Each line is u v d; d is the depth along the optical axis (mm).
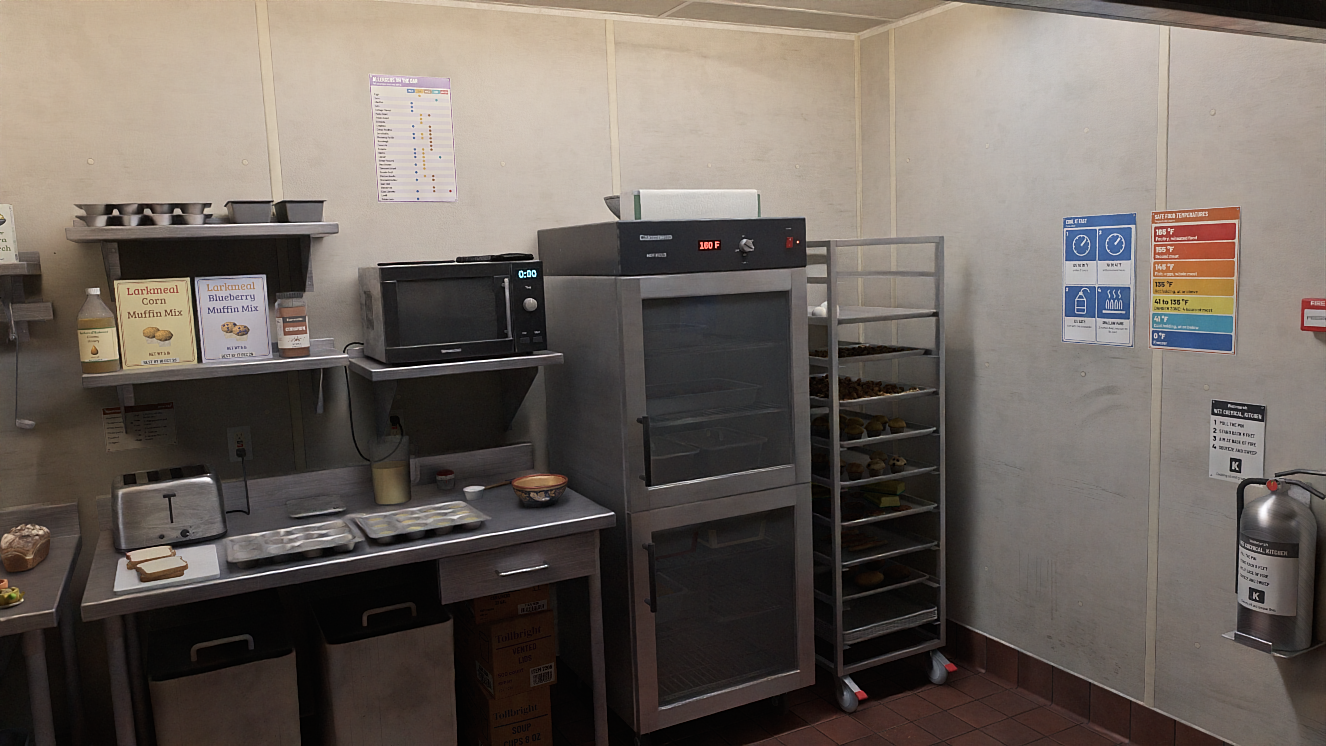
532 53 3460
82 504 2937
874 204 4110
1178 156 2867
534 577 2834
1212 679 2920
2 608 2285
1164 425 2987
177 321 2838
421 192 3320
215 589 2423
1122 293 3074
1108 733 3261
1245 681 2827
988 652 3738
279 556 2545
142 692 2986
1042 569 3470
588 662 3422
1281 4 1510
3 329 2804
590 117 3585
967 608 3828
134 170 2921
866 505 3714
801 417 3251
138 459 2996
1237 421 2776
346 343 3253
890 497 3615
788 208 4027
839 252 4169
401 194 3289
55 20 2795
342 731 2684
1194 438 2902
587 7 3486
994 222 3526
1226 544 2842
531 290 3087
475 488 3192
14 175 2783
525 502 3035
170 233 2716
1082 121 3153
